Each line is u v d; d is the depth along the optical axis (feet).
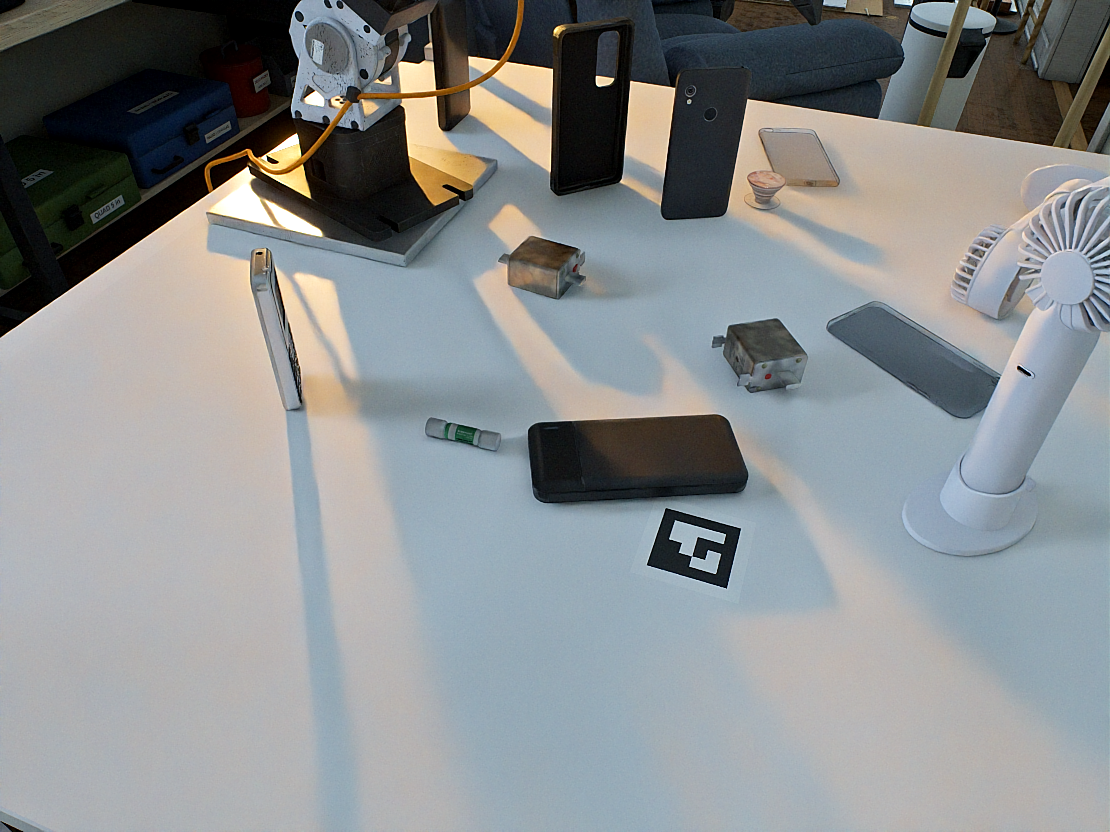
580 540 1.689
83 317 2.218
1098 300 1.287
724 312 2.303
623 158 2.810
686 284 2.404
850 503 1.781
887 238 2.629
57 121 6.863
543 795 1.305
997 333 2.259
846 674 1.475
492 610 1.558
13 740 1.351
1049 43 11.106
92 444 1.862
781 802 1.305
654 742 1.373
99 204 6.434
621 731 1.386
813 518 1.747
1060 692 1.458
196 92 7.375
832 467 1.861
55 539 1.660
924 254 2.561
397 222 2.482
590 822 1.276
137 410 1.949
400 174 2.665
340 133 2.440
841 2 13.362
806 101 5.939
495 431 1.924
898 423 1.976
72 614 1.531
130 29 7.845
